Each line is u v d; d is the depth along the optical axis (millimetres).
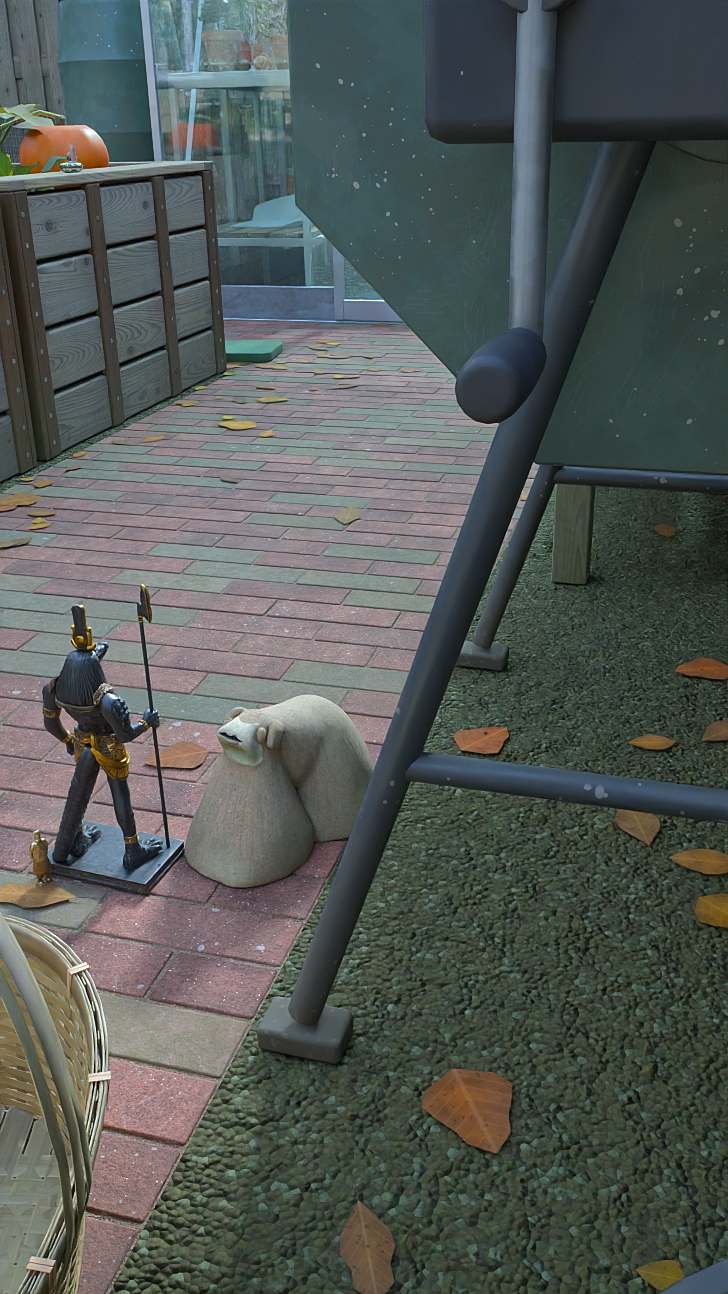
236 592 1818
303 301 4246
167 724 1425
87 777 1098
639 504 2192
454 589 716
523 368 498
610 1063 903
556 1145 832
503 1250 756
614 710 1437
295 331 4063
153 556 1984
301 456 2546
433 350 717
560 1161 819
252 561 1948
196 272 3192
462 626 728
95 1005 750
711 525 2073
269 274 5169
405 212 688
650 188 645
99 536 2079
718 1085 880
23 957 560
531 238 550
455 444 2615
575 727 1399
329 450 2592
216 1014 962
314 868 1143
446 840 1186
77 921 1076
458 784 778
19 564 1956
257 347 3616
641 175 599
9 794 1280
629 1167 813
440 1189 800
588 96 541
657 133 543
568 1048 918
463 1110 858
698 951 1021
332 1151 831
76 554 1996
